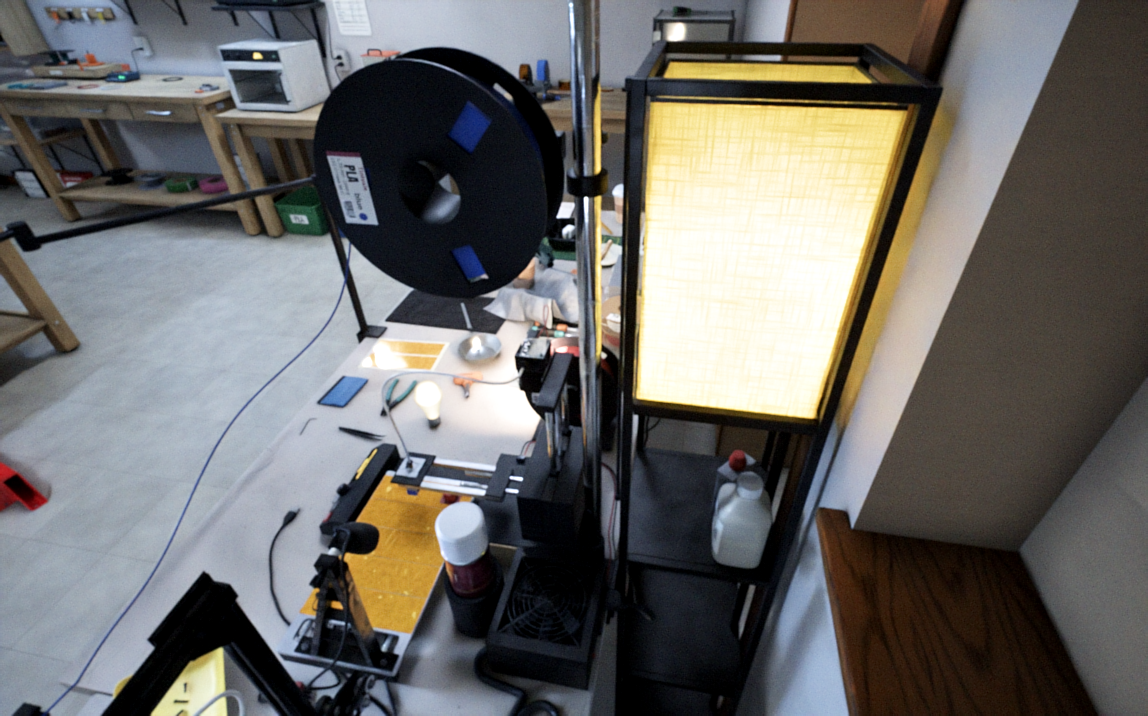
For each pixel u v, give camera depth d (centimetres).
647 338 58.8
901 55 125.4
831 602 49.4
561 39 326.5
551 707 74.4
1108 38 29.2
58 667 150.7
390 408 123.8
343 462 111.7
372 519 94.5
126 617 86.0
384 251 49.5
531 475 82.6
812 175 46.1
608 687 145.6
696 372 60.2
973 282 38.1
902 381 46.1
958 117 40.7
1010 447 45.6
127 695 38.5
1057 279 37.0
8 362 263.3
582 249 54.7
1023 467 46.6
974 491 49.1
